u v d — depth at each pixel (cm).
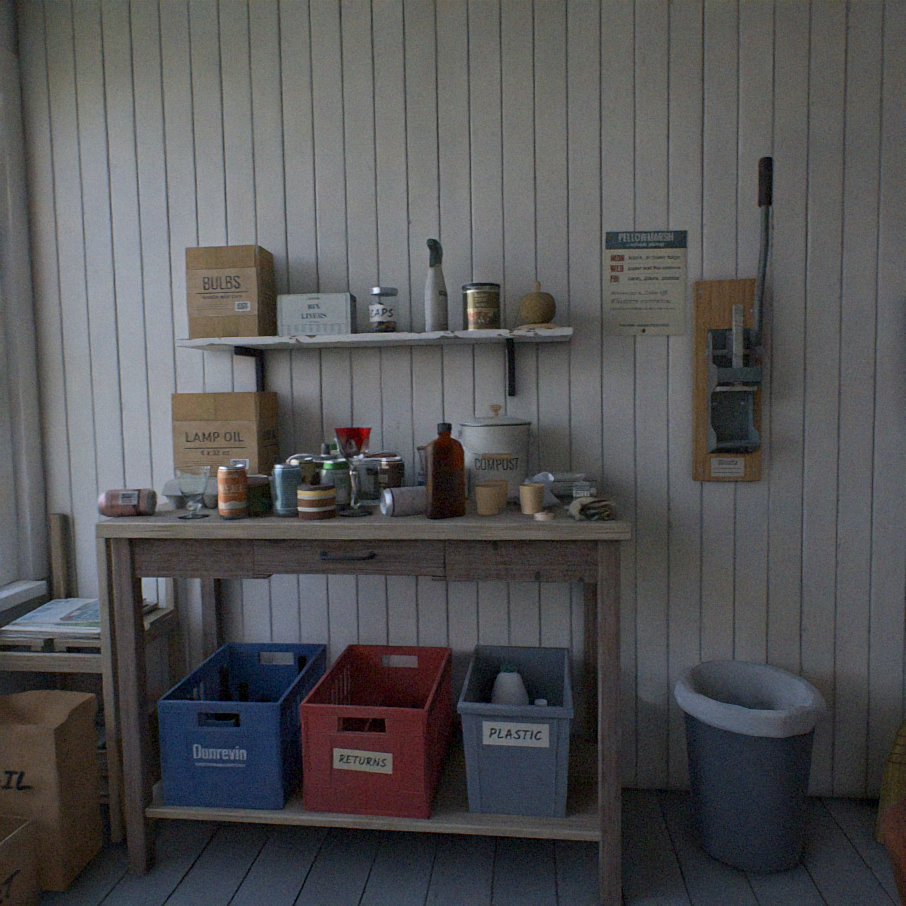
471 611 201.0
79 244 206.9
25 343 206.7
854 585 188.3
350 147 195.7
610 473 193.6
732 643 193.1
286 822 162.3
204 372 205.6
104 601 174.9
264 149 198.5
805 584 189.7
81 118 204.0
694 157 185.4
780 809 160.7
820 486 187.5
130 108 202.2
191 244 202.9
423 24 191.0
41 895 160.5
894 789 173.2
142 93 201.5
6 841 149.3
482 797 161.5
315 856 172.4
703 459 188.5
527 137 189.9
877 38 178.3
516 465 177.4
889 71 178.5
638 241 188.2
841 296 184.0
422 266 195.6
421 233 195.0
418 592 202.3
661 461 191.9
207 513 168.7
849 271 182.9
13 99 202.9
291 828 183.8
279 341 182.3
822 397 185.8
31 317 209.3
